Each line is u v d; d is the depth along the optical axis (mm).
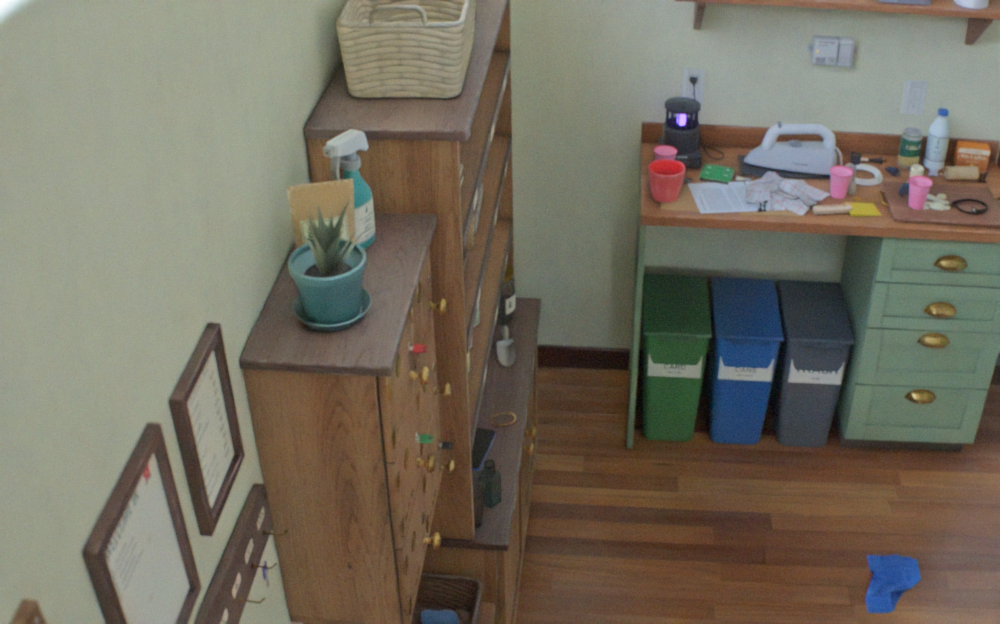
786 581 3364
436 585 2680
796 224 3288
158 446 1438
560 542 3520
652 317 3695
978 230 3244
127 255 1361
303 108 2115
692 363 3688
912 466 3761
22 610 1102
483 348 2806
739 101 3605
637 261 3531
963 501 3615
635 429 3950
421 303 2122
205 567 1681
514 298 3368
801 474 3745
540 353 4210
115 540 1330
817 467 3771
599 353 4184
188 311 1579
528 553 3484
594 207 3871
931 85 3501
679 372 3712
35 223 1125
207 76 1599
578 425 3972
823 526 3547
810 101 3578
